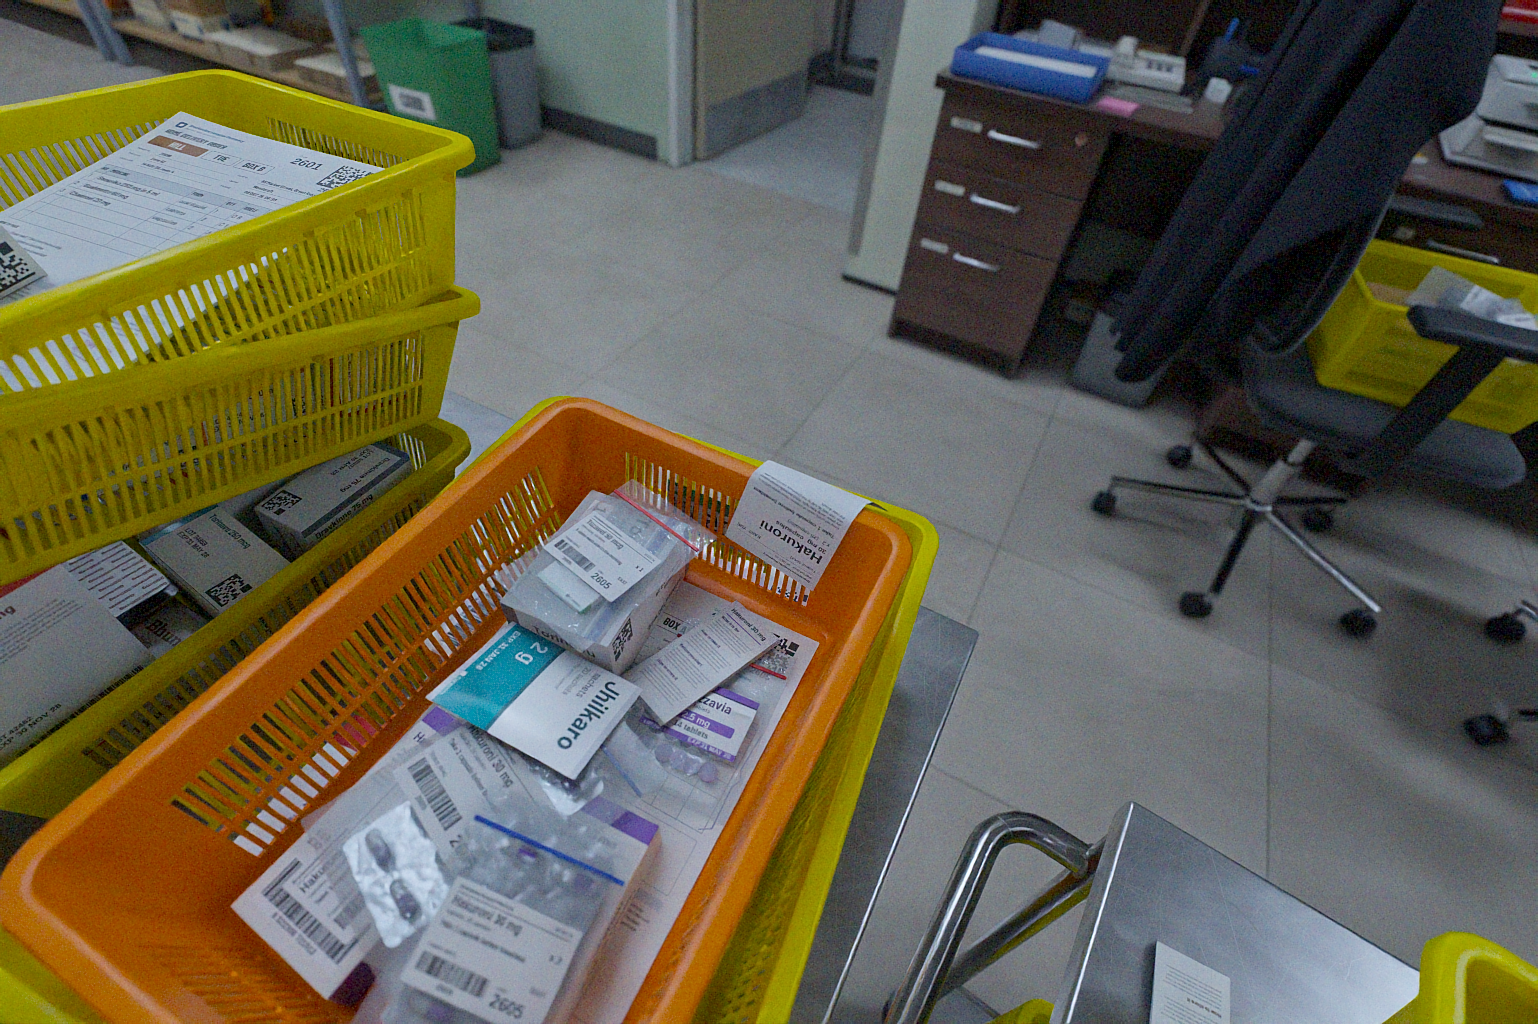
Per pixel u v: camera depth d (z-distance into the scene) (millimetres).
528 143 3133
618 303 2250
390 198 382
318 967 268
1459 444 1204
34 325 256
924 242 1979
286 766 308
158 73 3367
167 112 444
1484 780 1317
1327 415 1236
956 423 1957
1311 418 1231
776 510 375
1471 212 1349
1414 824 1244
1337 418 1232
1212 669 1442
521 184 2829
